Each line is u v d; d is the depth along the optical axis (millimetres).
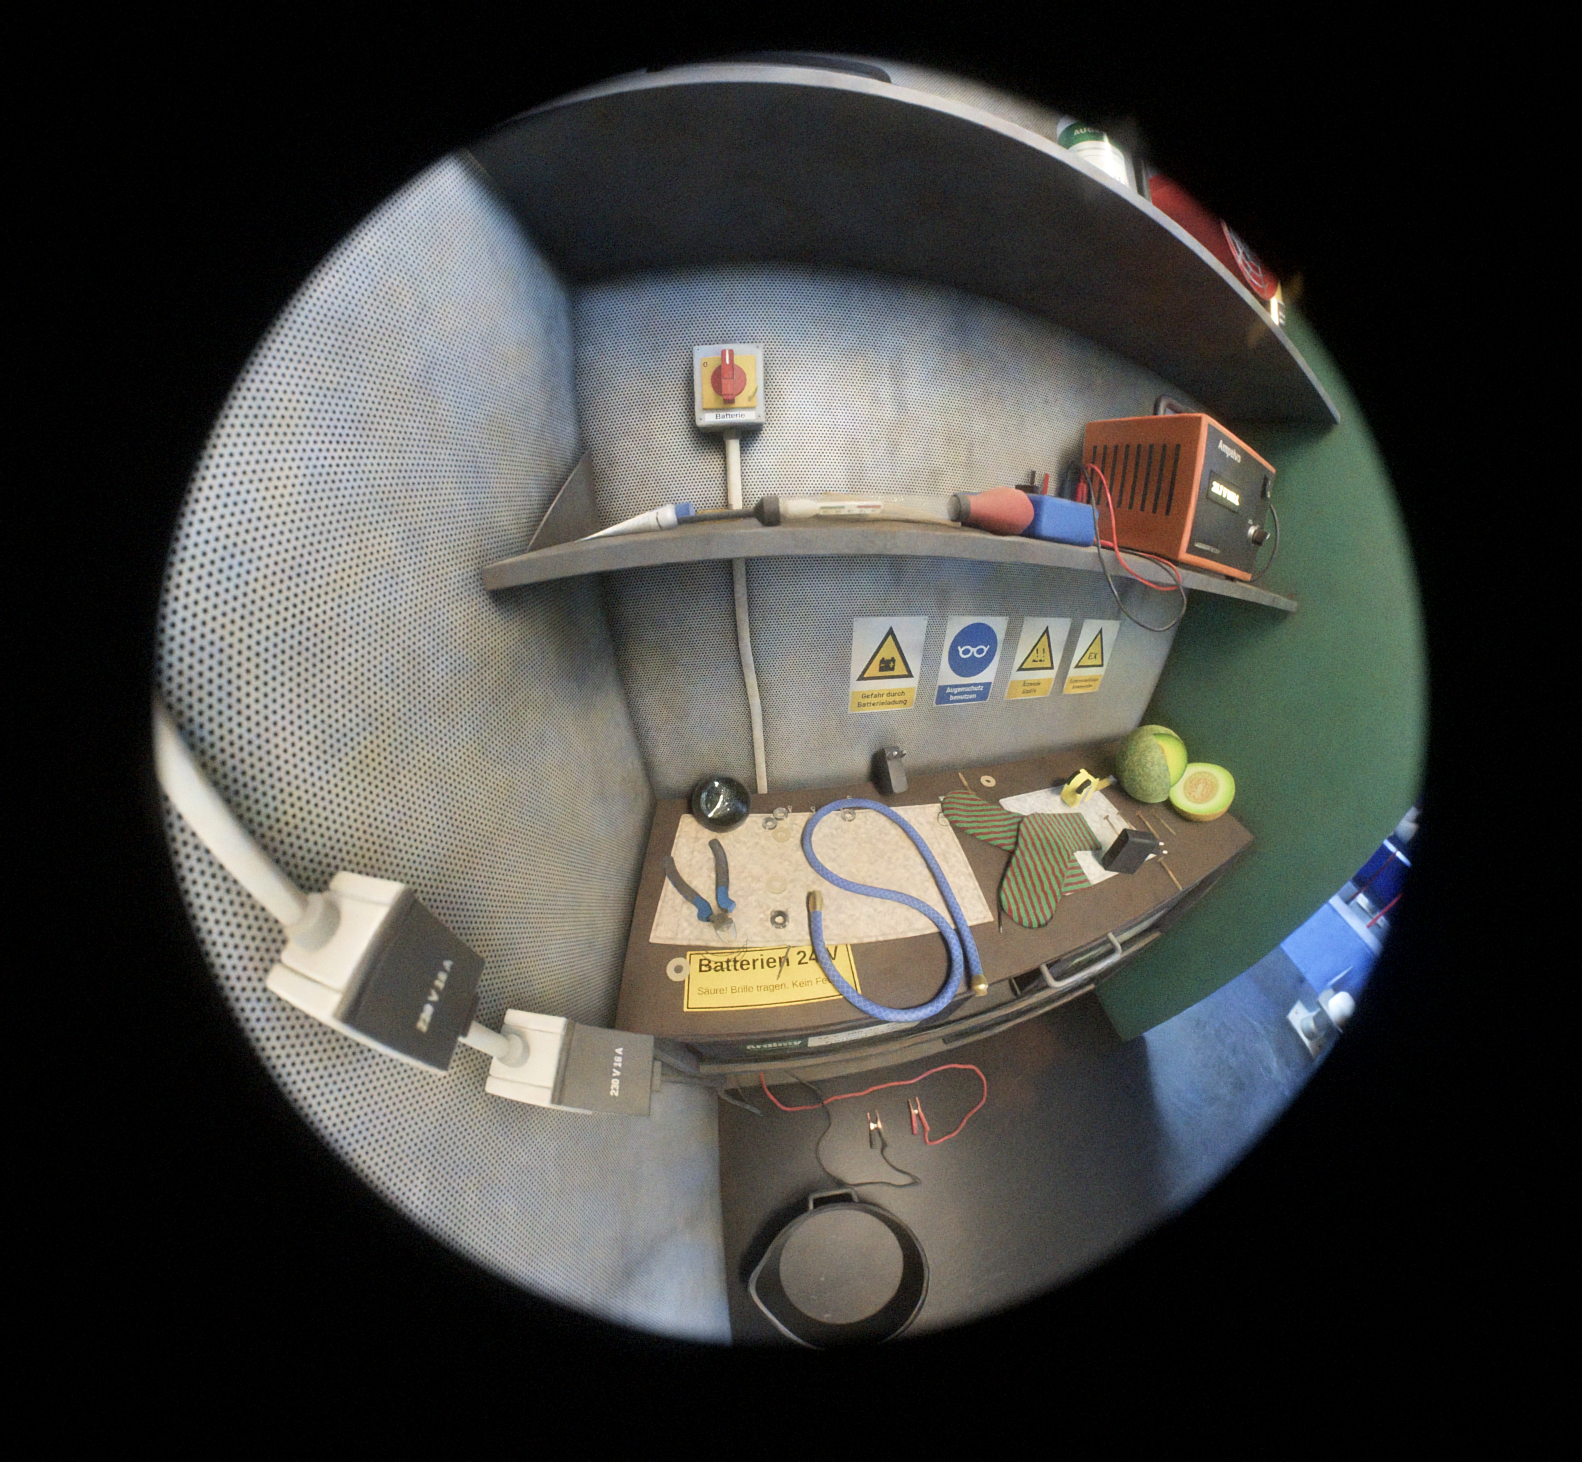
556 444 323
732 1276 285
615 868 453
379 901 91
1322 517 247
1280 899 343
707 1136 530
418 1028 78
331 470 88
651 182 144
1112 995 750
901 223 209
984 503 261
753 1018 344
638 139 95
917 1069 748
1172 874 425
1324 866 264
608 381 349
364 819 118
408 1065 90
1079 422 416
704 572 497
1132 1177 309
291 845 74
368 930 79
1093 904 421
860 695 629
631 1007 344
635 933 433
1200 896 527
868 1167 528
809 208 198
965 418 417
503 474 241
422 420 140
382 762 136
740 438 396
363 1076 63
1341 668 260
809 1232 388
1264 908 375
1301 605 329
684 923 449
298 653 86
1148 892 411
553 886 297
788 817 627
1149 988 627
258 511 55
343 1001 53
